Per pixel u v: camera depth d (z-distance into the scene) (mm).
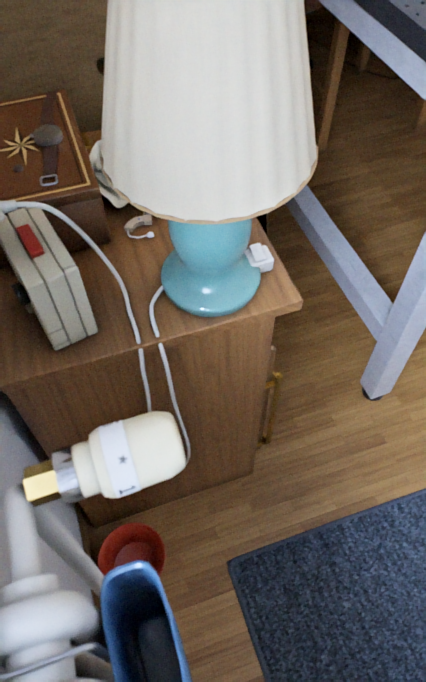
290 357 1248
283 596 953
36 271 510
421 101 1668
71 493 337
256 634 919
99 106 867
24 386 581
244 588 961
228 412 825
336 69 1463
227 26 350
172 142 404
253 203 440
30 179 625
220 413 818
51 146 656
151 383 682
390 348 1014
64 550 441
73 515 950
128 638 416
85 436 734
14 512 331
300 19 388
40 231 542
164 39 358
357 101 1849
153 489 973
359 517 1029
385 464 1094
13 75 787
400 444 1119
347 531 1015
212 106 381
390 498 1054
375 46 802
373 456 1105
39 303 520
